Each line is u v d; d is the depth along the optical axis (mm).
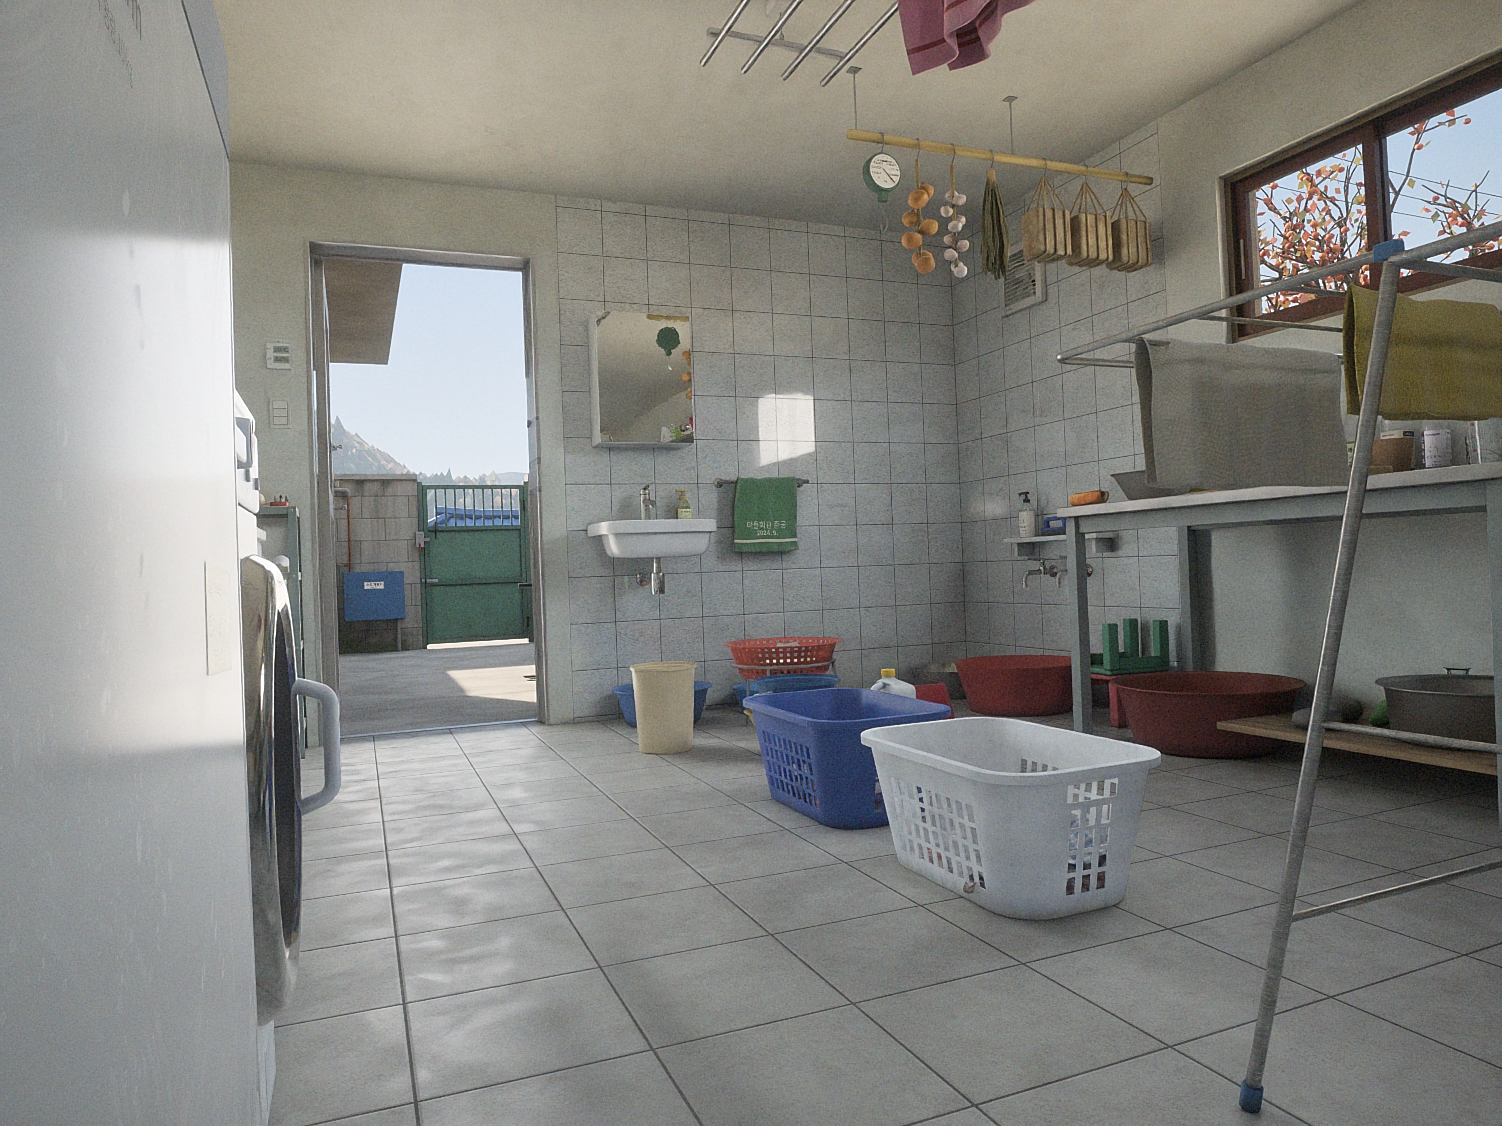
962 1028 1311
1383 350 919
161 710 317
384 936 1729
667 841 2282
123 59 287
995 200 3395
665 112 3463
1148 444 1313
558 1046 1303
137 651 286
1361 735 2496
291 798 1112
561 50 3019
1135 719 3104
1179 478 1286
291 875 1065
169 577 339
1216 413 1319
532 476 4235
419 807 2708
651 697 3362
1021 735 2143
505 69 3119
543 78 3187
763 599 4505
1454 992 1343
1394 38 2797
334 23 2812
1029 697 3841
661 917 1780
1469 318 1152
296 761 1131
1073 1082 1162
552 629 4134
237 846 493
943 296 4919
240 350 3705
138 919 273
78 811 220
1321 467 1409
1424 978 1392
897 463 4793
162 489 332
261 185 3745
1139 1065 1194
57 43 220
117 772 257
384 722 4360
